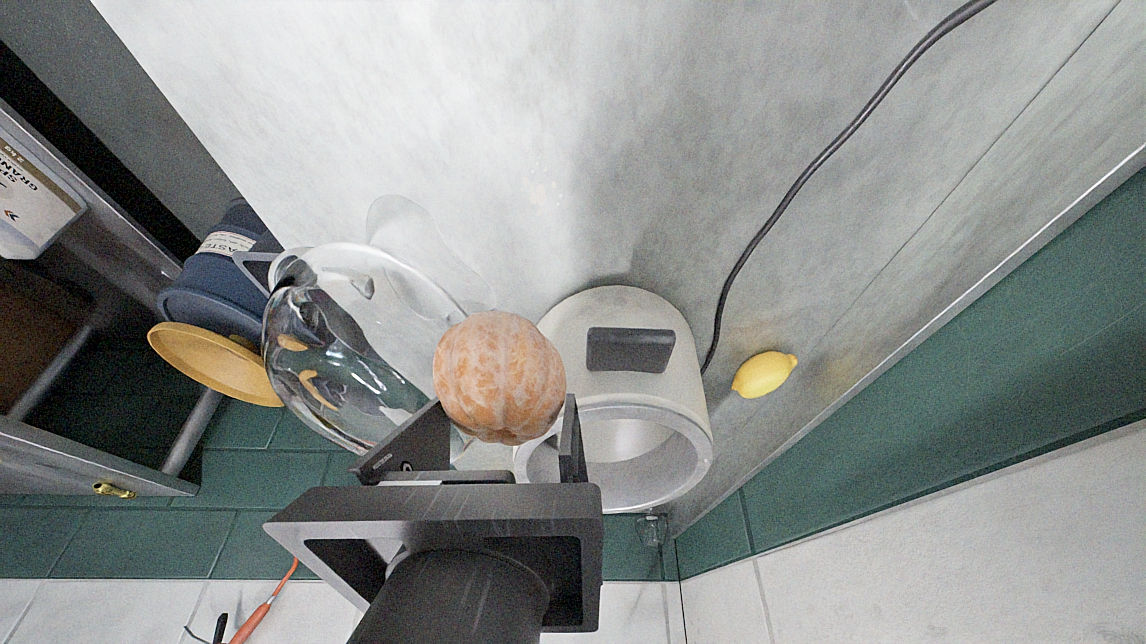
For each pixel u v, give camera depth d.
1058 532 0.176
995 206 0.192
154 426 0.925
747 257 0.250
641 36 0.158
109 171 0.759
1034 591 0.185
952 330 0.227
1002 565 0.199
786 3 0.149
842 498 0.319
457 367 0.114
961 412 0.221
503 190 0.215
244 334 0.780
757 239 0.239
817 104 0.179
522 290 0.280
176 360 0.748
